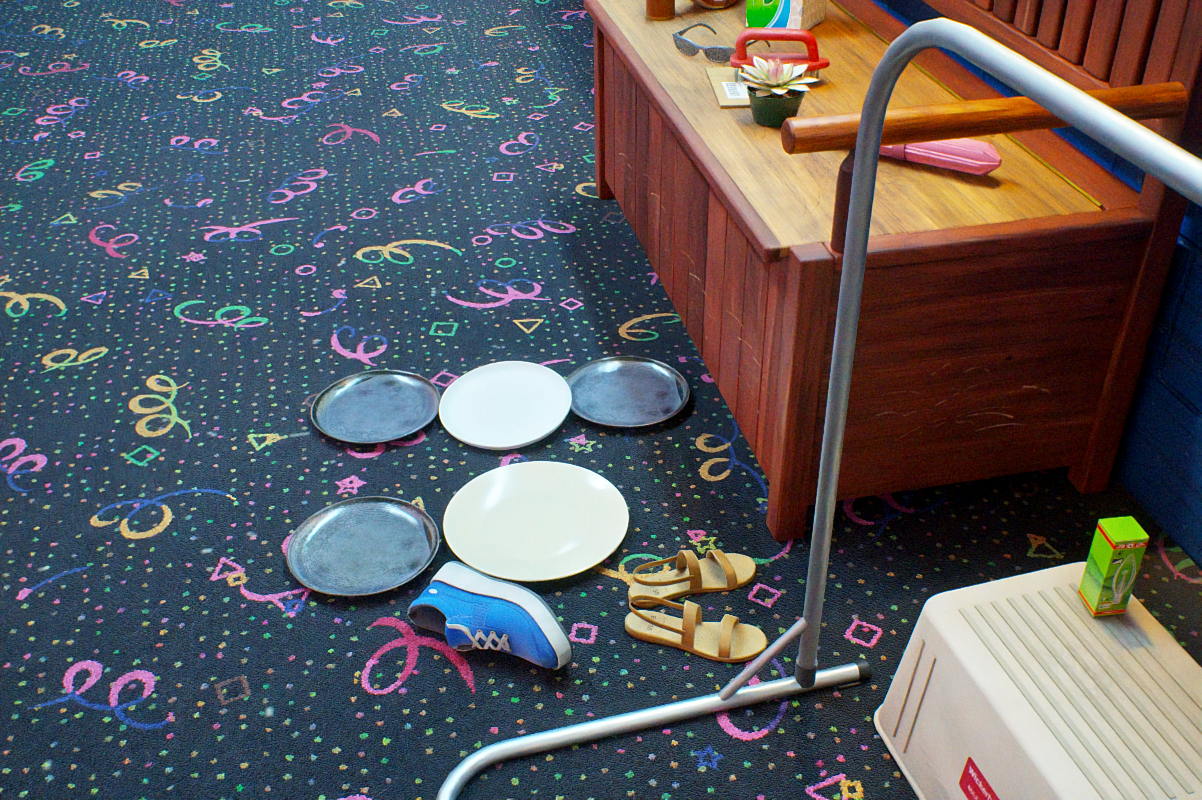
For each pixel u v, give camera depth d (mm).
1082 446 1793
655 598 1599
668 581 1628
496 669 1551
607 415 2006
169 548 1751
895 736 1425
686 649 1571
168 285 2405
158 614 1639
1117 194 1641
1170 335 1691
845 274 1181
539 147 2968
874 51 2147
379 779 1411
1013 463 1781
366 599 1660
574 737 1439
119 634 1609
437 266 2460
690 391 2075
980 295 1596
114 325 2277
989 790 1245
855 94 1970
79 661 1569
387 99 3251
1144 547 1272
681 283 2137
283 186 2792
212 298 2359
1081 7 1685
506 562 1705
